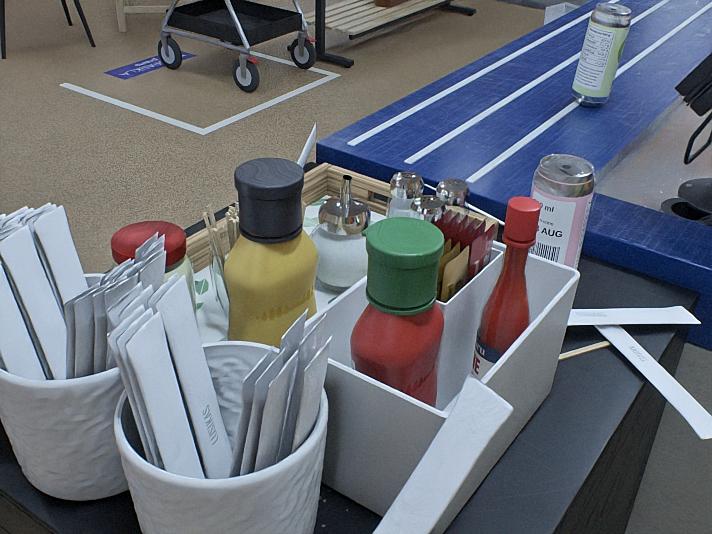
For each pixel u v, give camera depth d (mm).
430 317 547
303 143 3356
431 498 482
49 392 514
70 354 510
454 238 638
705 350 886
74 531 564
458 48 4550
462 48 4552
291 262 605
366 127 1136
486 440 470
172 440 495
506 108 1217
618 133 1148
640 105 1247
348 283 798
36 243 573
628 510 992
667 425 956
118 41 4451
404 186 836
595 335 780
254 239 590
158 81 3931
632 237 893
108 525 569
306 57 4099
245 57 3741
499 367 538
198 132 3415
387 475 555
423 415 505
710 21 1684
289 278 606
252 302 603
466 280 662
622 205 958
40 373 576
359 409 540
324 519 580
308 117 3601
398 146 1083
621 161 1114
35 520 579
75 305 484
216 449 556
